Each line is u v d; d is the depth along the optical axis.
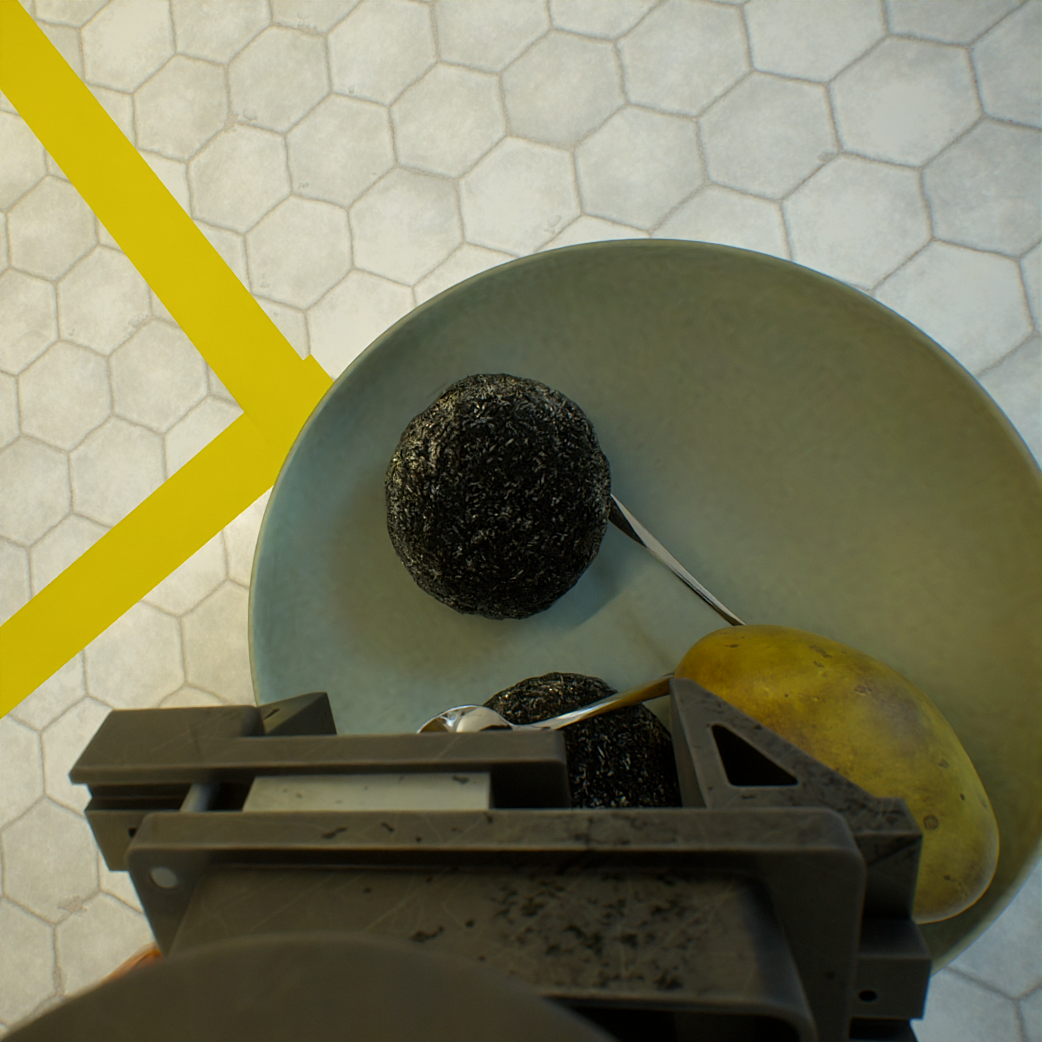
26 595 0.397
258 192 0.388
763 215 0.331
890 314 0.250
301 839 0.119
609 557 0.313
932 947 0.236
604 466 0.282
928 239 0.315
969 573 0.260
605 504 0.284
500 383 0.281
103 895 0.372
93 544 0.391
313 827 0.121
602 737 0.264
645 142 0.346
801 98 0.332
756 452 0.293
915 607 0.270
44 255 0.414
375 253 0.370
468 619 0.320
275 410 0.374
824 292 0.260
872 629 0.277
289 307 0.378
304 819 0.123
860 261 0.320
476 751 0.130
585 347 0.302
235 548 0.373
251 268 0.385
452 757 0.129
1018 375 0.303
